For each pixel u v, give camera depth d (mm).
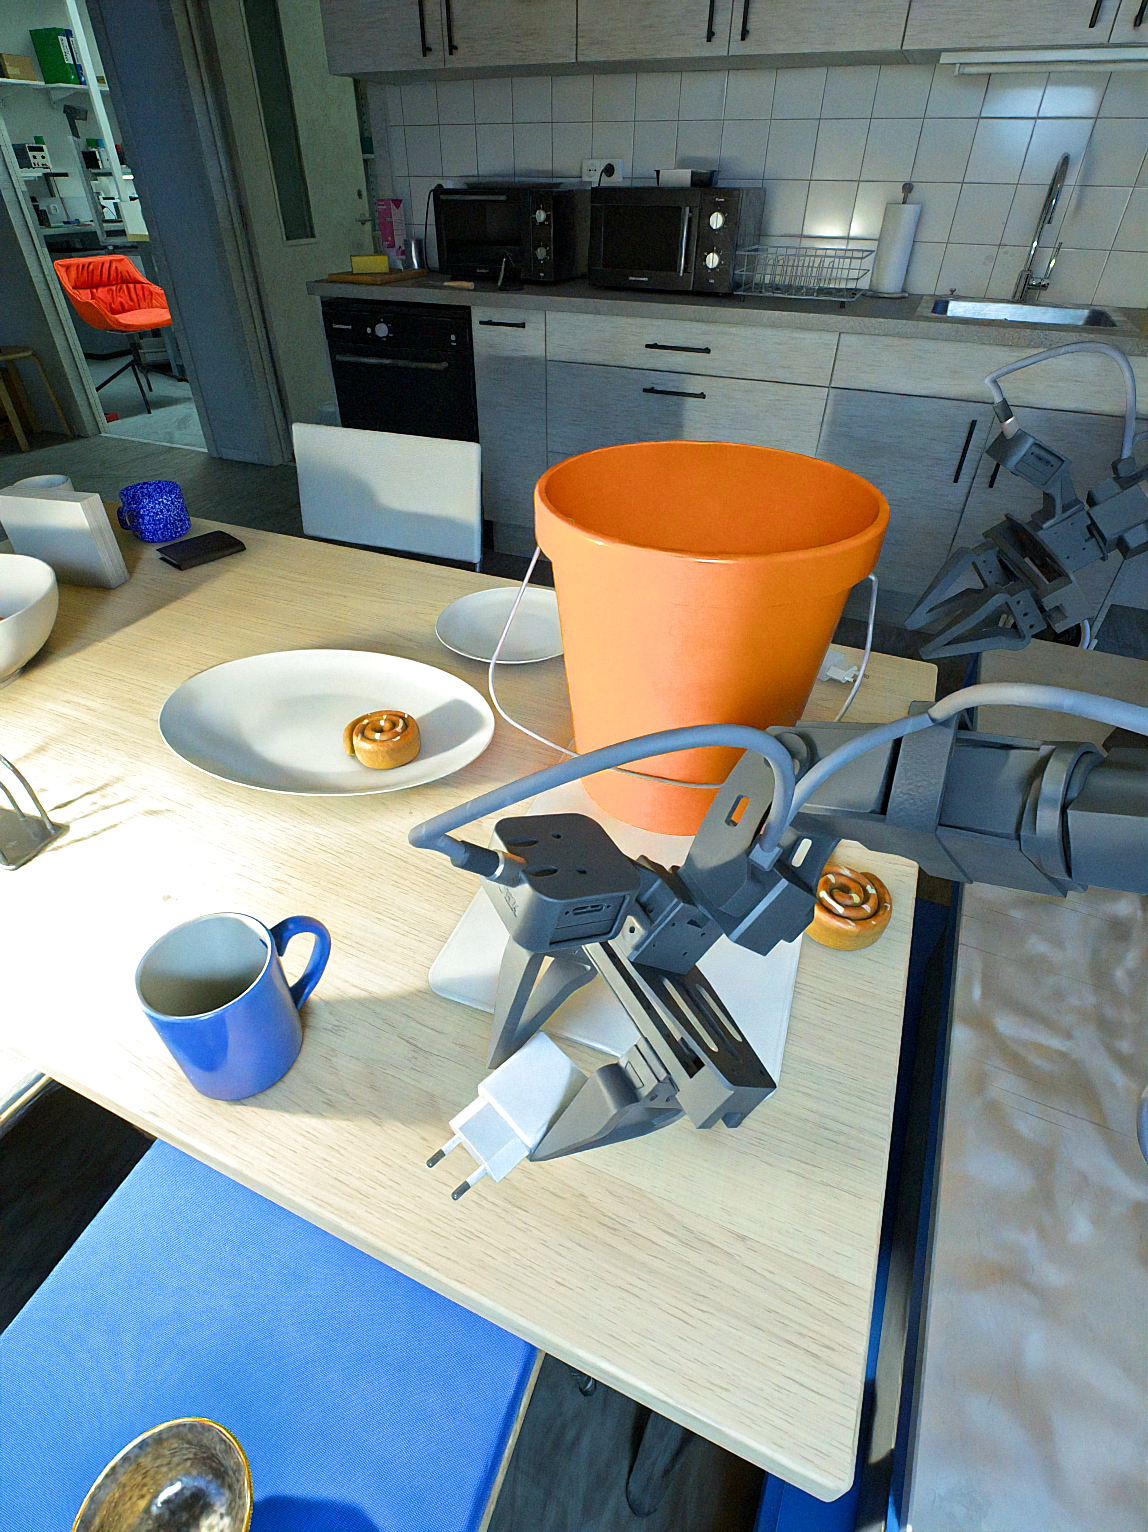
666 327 2238
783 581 473
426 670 841
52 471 3811
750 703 555
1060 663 948
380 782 706
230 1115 470
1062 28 1744
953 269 2332
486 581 1082
